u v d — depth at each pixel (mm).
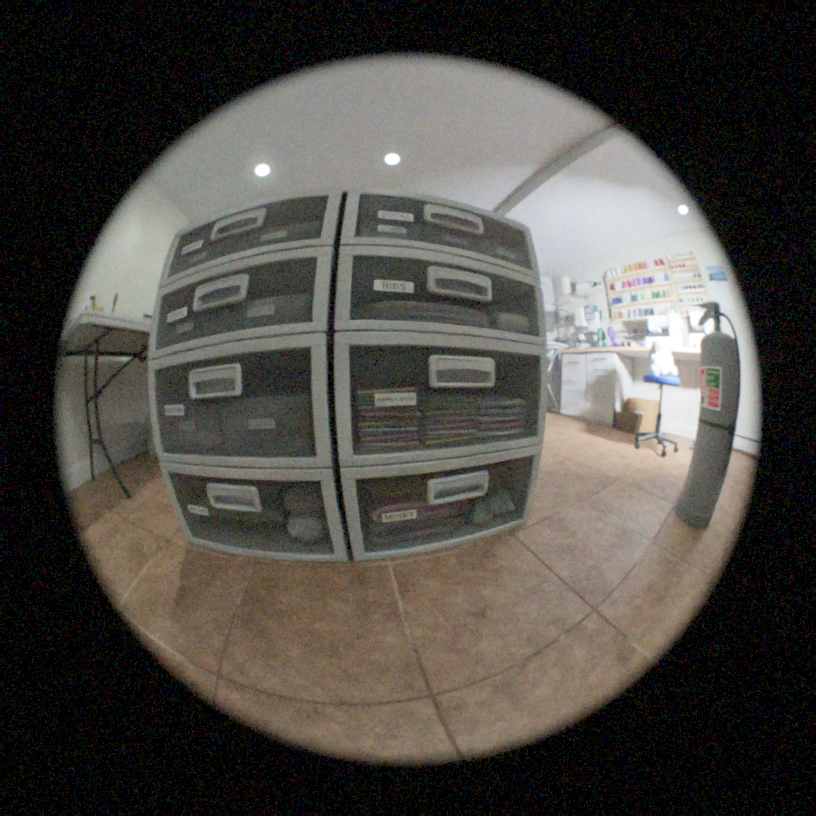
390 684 143
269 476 375
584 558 344
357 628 255
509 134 516
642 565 221
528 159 711
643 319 1297
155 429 288
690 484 253
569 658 117
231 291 324
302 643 197
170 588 159
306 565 403
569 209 1032
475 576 383
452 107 374
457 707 91
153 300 777
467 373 461
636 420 1230
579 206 933
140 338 504
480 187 1200
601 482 680
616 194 544
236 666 90
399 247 375
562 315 2480
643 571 202
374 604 317
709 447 187
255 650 144
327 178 1055
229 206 950
